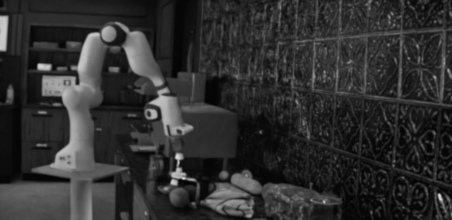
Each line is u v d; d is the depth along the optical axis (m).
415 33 1.488
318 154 2.096
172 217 1.845
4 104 5.999
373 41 1.711
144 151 3.172
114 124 6.245
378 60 1.678
